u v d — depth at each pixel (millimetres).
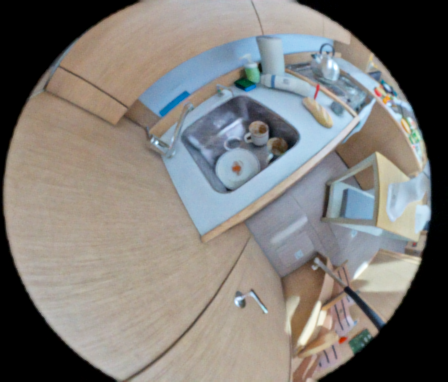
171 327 98
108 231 135
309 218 973
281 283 834
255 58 356
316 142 282
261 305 254
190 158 432
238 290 314
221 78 378
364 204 558
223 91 440
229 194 361
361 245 636
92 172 151
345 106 211
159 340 66
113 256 118
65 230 67
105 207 151
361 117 190
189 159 433
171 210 329
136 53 110
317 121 282
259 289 432
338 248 781
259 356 99
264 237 1109
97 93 142
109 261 108
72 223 82
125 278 112
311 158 270
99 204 142
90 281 64
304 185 1034
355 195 616
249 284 399
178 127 357
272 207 1126
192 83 418
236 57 336
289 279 850
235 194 355
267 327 236
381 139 236
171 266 201
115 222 156
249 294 278
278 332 238
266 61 270
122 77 156
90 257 85
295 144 321
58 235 53
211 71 388
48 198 51
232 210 351
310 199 994
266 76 304
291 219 1041
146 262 162
